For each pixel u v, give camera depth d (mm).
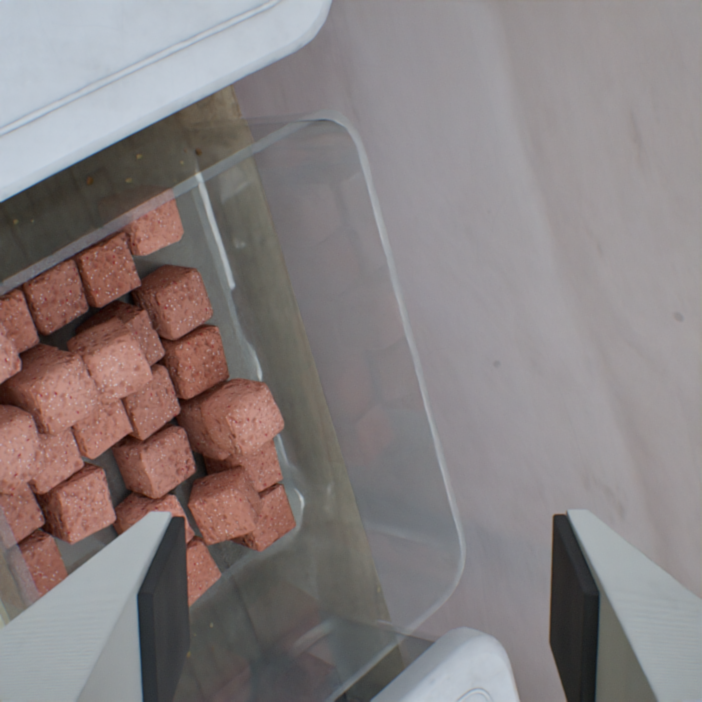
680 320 526
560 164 528
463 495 713
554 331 586
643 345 550
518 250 571
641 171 499
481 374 642
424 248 614
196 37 375
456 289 615
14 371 400
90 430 446
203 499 474
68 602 164
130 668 167
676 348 537
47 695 137
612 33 480
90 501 450
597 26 484
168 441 468
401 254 629
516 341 608
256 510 485
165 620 182
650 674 141
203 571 488
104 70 357
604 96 495
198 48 377
